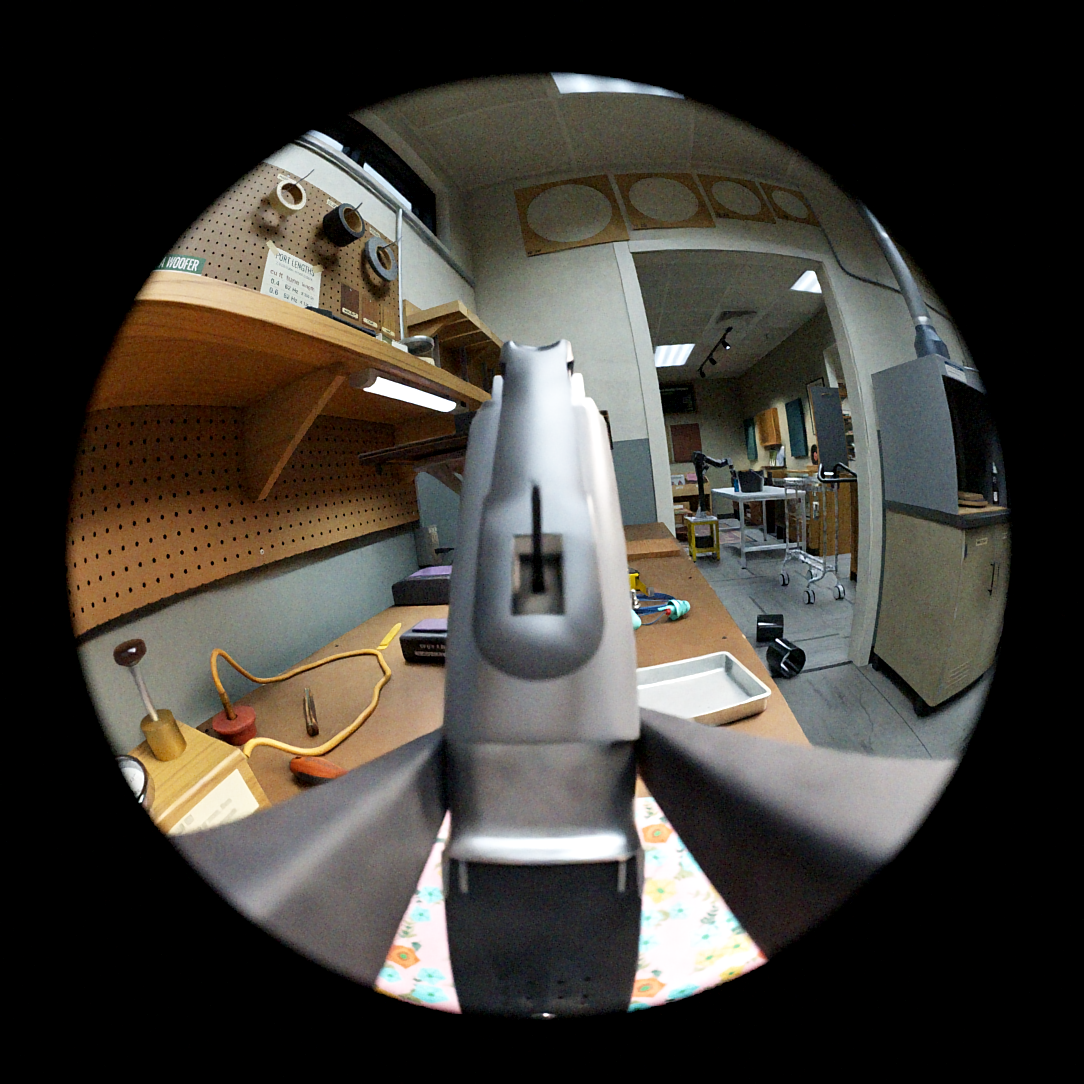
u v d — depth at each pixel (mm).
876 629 1509
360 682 484
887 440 1267
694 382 6829
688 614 592
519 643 60
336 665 543
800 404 4142
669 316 3658
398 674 505
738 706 303
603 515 88
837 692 1424
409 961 108
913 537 1150
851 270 1173
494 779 63
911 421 1036
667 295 3110
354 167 601
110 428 223
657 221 1377
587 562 69
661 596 681
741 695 346
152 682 297
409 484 995
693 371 6189
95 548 213
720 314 3586
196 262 284
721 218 1303
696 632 521
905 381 999
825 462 3436
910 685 1098
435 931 137
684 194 1308
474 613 64
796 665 1718
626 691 70
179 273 133
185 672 361
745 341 4400
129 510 276
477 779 63
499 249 1569
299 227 500
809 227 1173
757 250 1296
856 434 1456
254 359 329
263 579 543
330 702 428
